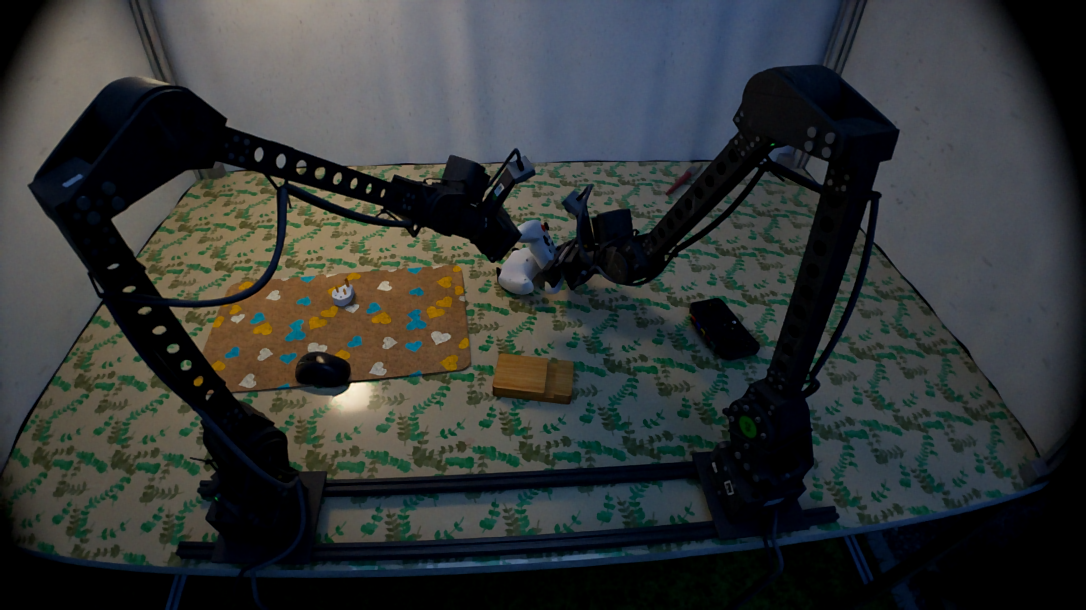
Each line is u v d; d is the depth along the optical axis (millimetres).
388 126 1397
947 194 995
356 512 708
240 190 1361
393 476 752
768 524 665
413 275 1095
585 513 716
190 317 990
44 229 851
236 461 552
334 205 537
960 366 930
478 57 1281
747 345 924
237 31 1176
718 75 1355
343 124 1378
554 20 1230
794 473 627
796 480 647
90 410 811
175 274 1090
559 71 1323
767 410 598
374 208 1298
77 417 798
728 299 1064
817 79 452
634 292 1075
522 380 859
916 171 1085
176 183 1315
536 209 1310
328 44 1225
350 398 856
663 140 1485
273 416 824
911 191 1108
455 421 827
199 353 467
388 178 1415
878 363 935
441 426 819
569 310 1029
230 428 536
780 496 644
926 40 997
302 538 651
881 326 1012
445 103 1366
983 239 909
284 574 654
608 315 1021
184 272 1095
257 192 1353
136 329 387
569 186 1401
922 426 826
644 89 1370
